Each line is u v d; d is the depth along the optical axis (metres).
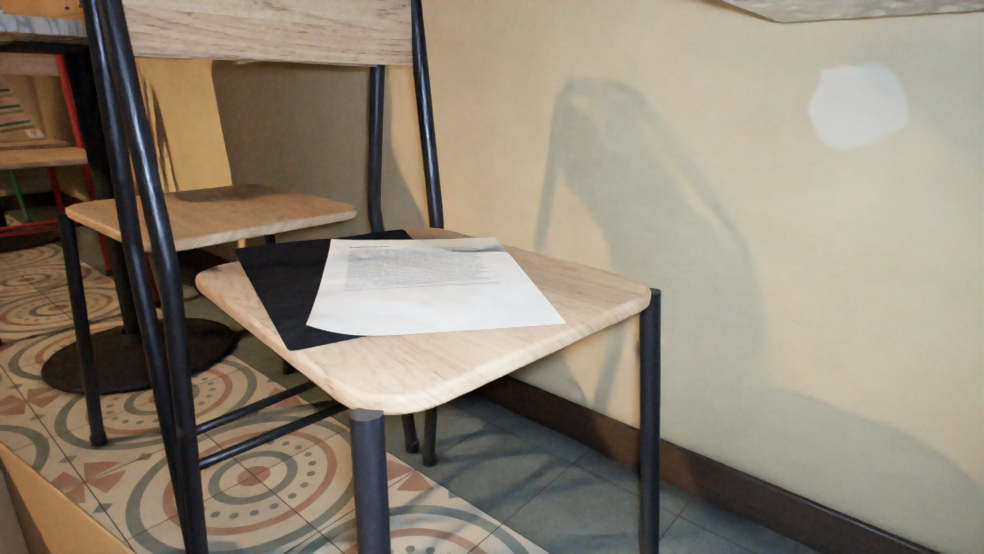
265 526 0.872
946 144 0.634
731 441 0.892
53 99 2.870
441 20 1.072
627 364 0.985
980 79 0.603
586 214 0.966
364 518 0.363
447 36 1.072
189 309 1.723
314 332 0.448
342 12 0.698
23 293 1.843
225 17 0.609
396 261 0.634
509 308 0.501
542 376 1.124
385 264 0.623
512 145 1.034
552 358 1.095
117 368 1.298
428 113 0.783
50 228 1.840
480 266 0.621
